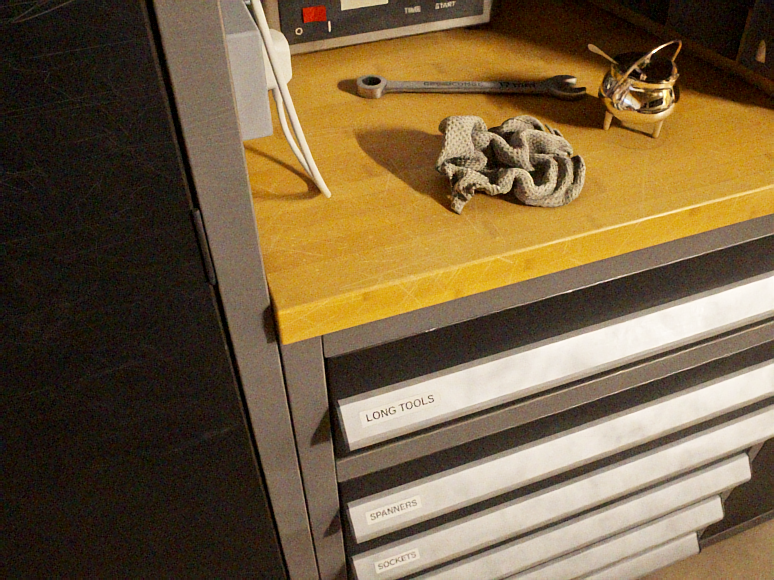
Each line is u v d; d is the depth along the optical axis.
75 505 0.561
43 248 0.395
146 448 0.544
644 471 0.884
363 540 0.713
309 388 0.561
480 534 0.829
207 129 0.380
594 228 0.537
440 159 0.558
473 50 0.750
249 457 0.598
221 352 0.501
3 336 0.425
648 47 0.757
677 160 0.603
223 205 0.417
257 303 0.480
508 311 0.587
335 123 0.646
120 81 0.347
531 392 0.631
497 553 0.923
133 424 0.520
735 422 0.920
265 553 0.722
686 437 0.904
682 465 0.899
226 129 0.384
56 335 0.439
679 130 0.637
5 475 0.509
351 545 0.776
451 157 0.566
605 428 0.776
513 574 1.023
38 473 0.520
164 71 0.382
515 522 0.840
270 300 0.493
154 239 0.418
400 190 0.572
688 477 1.000
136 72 0.347
